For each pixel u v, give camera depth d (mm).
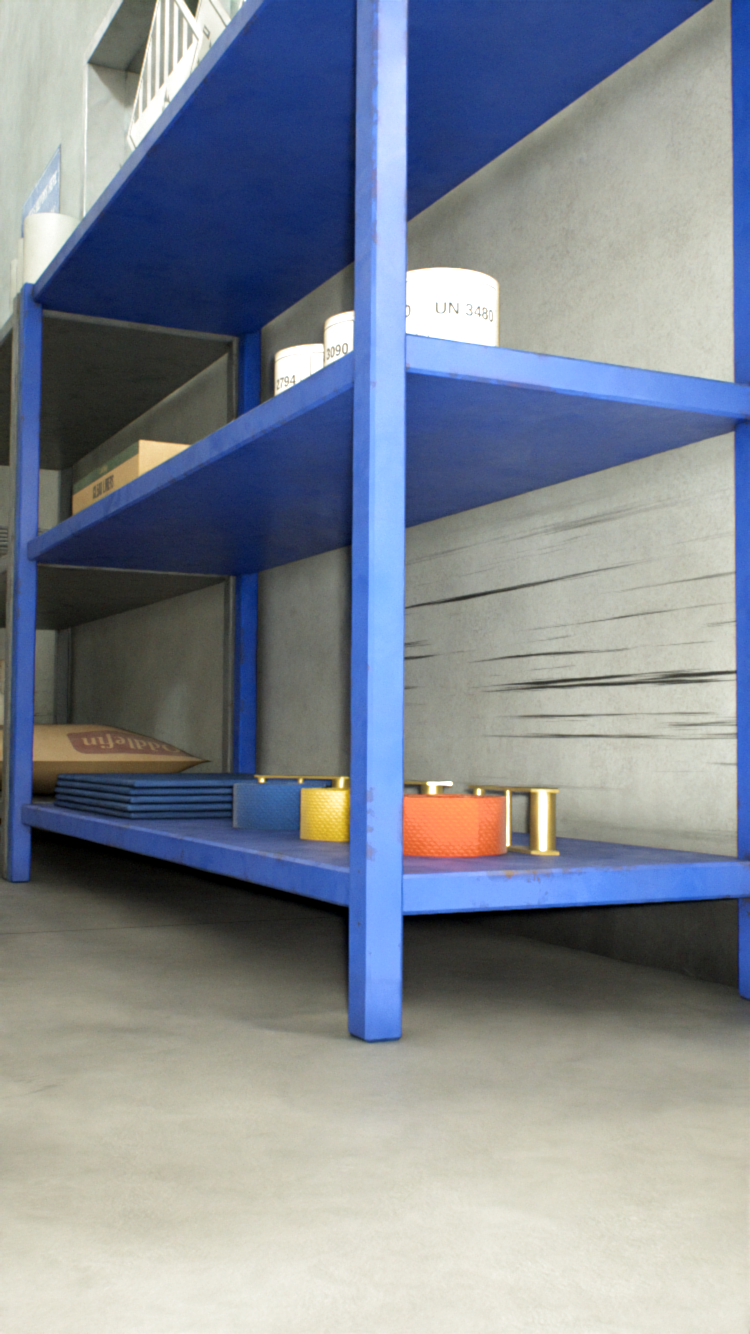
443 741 1773
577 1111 829
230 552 2074
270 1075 913
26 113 4293
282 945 1502
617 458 1376
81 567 2280
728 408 1194
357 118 1078
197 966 1356
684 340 1362
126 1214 642
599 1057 973
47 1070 922
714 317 1322
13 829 2152
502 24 1344
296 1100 849
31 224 3111
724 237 1313
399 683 1037
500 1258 590
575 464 1407
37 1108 826
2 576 2396
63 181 3807
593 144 1514
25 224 3130
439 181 1719
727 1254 597
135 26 3410
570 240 1548
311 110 1529
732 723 1280
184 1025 1072
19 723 2163
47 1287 555
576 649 1512
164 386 2718
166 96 1950
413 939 1556
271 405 1258
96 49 3524
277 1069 930
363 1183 690
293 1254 593
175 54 1918
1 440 3216
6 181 4551
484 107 1519
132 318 2284
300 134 1590
